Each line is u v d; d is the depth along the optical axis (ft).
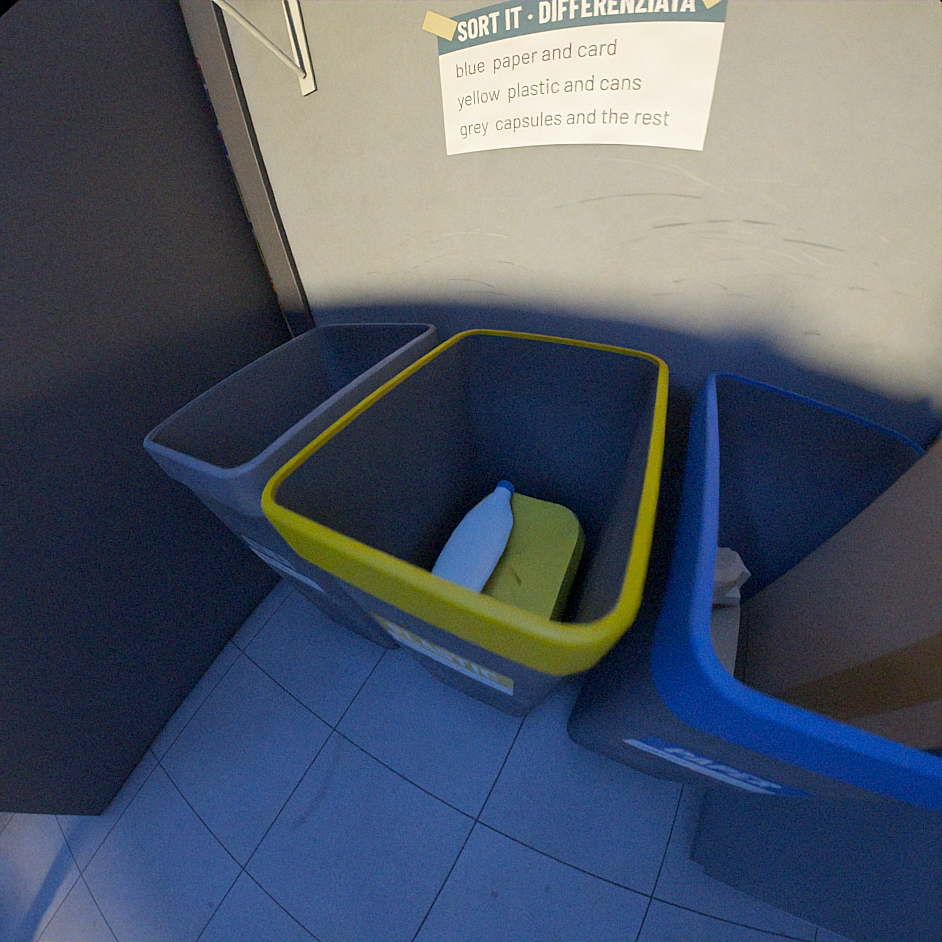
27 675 0.909
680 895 1.044
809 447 0.900
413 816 1.413
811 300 0.704
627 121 0.601
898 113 0.282
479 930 1.045
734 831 0.987
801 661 0.875
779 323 0.802
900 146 0.326
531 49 0.529
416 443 1.162
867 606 0.685
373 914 1.092
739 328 0.883
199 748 1.599
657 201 0.735
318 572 1.165
